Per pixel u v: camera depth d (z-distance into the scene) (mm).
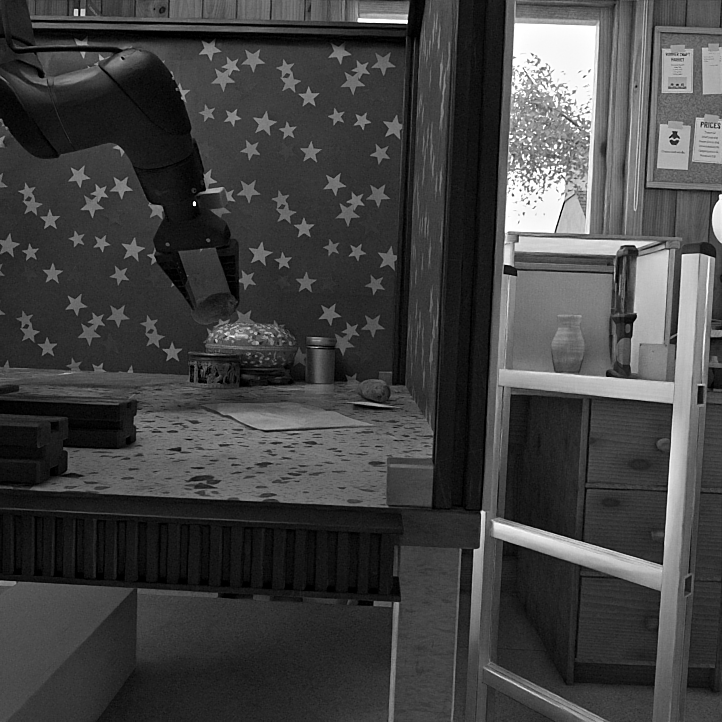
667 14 1997
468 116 377
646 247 1685
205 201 904
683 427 877
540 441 1839
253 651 1176
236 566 362
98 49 709
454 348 383
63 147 733
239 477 452
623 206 2036
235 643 1203
